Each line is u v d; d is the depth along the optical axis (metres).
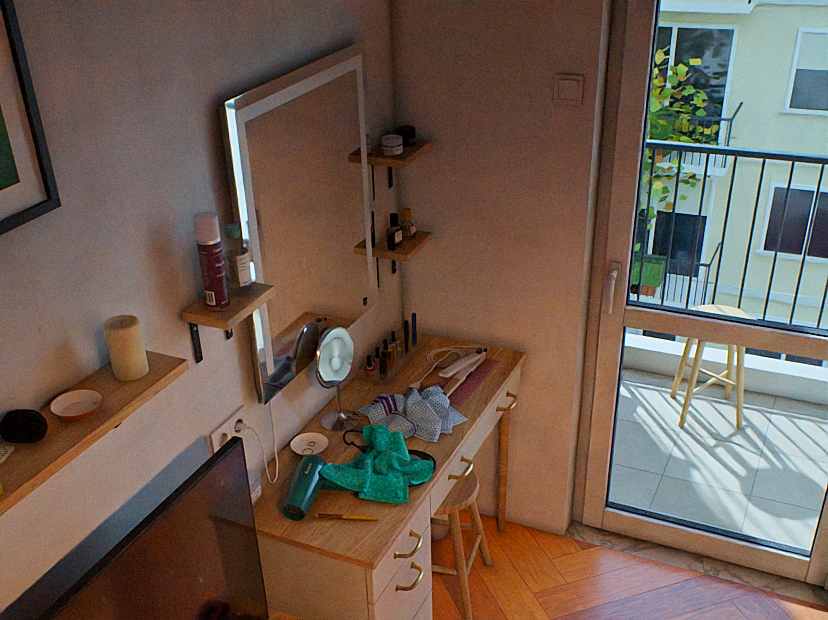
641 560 3.334
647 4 2.520
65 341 1.831
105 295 1.907
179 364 1.928
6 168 1.602
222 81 2.111
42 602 1.922
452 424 2.763
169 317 2.110
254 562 2.243
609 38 2.625
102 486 2.019
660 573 3.273
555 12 2.561
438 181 2.976
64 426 1.747
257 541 2.236
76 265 1.816
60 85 1.690
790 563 3.177
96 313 1.894
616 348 3.072
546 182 2.815
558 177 2.790
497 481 3.479
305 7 2.354
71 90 1.715
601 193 2.858
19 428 1.671
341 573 2.353
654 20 2.550
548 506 3.428
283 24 2.282
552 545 3.424
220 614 2.148
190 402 2.249
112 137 1.834
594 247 2.955
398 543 2.426
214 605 2.116
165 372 1.902
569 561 3.347
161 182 1.993
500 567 3.338
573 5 2.531
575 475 3.430
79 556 1.997
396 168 3.014
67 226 1.774
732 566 3.286
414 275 3.194
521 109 2.738
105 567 1.738
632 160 2.745
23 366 1.745
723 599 3.153
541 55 2.635
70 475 1.921
